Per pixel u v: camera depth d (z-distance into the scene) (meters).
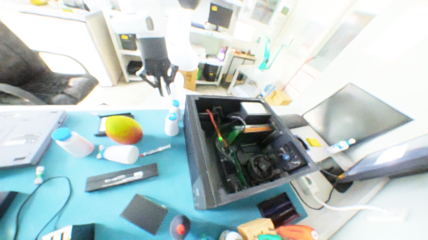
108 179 0.324
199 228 0.317
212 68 2.169
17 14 0.967
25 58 0.821
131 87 1.859
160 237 0.285
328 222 0.356
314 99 0.897
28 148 0.308
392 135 0.556
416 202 0.310
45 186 0.287
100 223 0.273
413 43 0.480
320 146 0.686
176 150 0.459
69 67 1.372
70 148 0.315
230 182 0.402
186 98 0.399
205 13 1.787
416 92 0.485
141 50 0.261
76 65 1.379
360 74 0.651
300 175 0.308
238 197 0.234
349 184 0.547
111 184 0.319
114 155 0.344
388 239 0.232
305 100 0.962
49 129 0.357
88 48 1.286
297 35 2.467
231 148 0.493
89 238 0.239
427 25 0.445
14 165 0.279
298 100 1.018
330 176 0.552
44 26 1.046
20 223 0.235
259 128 0.460
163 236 0.288
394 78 0.539
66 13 1.038
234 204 0.381
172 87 0.675
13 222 0.233
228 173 0.431
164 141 0.472
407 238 0.216
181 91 0.745
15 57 0.774
